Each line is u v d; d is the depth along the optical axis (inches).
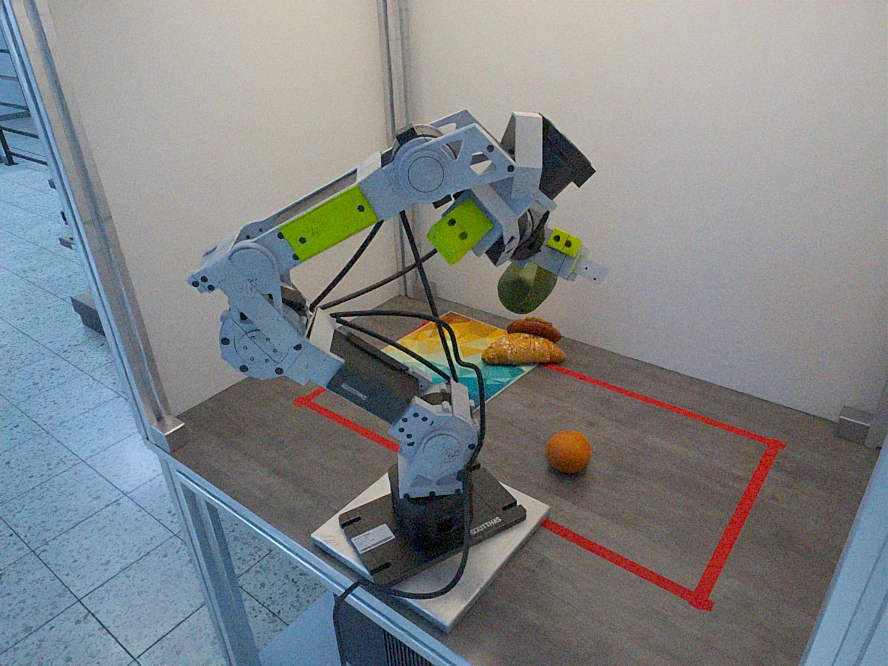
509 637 27.08
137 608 69.75
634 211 41.45
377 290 54.16
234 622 48.84
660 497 33.93
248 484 35.86
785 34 32.52
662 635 26.93
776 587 28.81
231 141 39.38
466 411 28.58
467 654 26.47
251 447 38.70
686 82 36.34
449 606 27.81
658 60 36.78
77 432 97.75
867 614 14.62
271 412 41.77
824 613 14.91
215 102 37.83
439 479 29.90
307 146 44.09
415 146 21.91
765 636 26.73
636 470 35.81
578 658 26.15
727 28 34.00
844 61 31.48
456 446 28.02
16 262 159.74
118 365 37.43
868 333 35.82
